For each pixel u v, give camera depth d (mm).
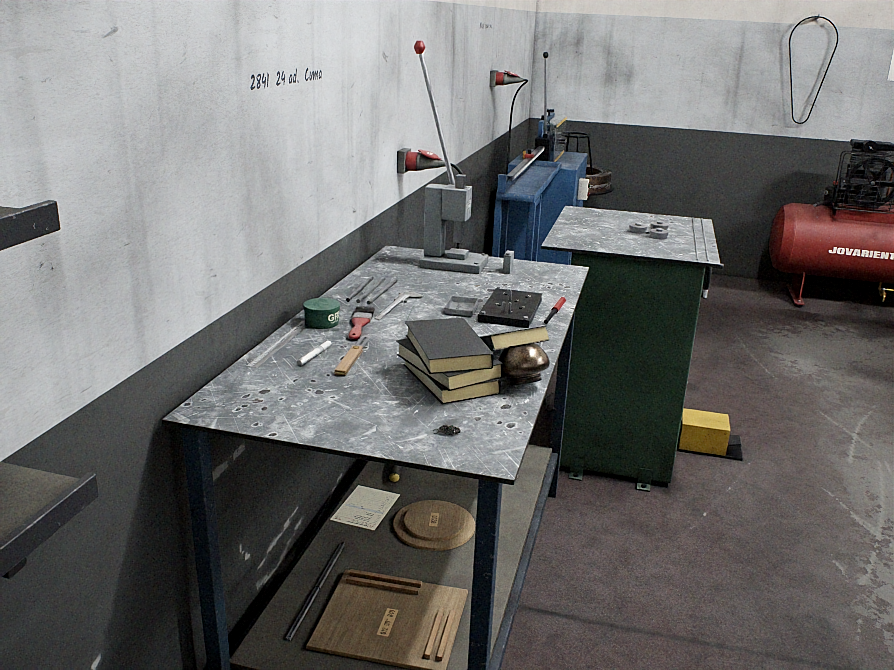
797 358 4319
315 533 2415
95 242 1368
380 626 2012
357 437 1569
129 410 1525
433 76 3235
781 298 5274
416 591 2124
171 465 1695
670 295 2808
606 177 5245
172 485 1708
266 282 2024
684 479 3130
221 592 1804
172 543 1736
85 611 1462
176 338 1654
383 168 2784
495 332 2116
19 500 913
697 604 2450
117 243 1427
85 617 1464
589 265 2847
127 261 1462
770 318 4902
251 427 1592
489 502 1498
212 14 1624
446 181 3652
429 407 1700
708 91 5328
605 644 2281
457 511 2480
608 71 5449
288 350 1958
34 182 1210
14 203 1176
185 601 1820
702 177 5530
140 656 1661
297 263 2192
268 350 1951
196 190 1656
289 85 2005
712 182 5524
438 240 2621
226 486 1950
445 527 2400
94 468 1441
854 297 5352
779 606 2449
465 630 2026
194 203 1655
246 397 1714
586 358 2972
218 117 1701
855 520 2894
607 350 2939
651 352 2898
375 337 2055
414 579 2206
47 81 1207
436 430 1607
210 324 1781
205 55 1621
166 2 1470
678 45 5277
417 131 3118
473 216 4306
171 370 1651
